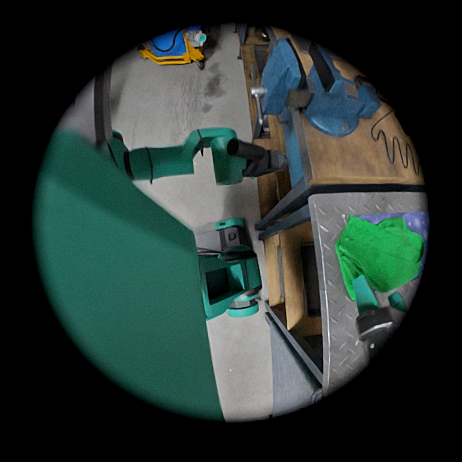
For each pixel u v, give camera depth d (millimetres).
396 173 369
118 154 313
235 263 539
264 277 1190
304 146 389
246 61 1361
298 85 264
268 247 1073
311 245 733
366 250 367
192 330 58
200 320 62
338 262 379
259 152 383
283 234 746
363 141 383
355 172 367
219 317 1139
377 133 389
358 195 409
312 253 728
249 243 1232
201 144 393
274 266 1052
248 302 960
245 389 1046
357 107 331
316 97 316
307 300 654
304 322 680
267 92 313
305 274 712
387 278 347
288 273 716
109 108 132
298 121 405
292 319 682
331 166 368
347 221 397
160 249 56
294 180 551
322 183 397
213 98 1462
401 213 401
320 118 371
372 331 173
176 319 54
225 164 372
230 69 1535
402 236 366
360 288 229
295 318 683
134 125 1408
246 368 1076
